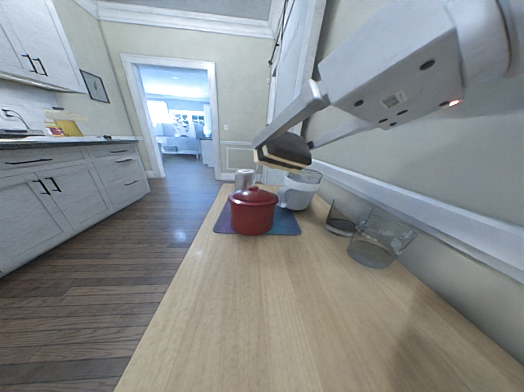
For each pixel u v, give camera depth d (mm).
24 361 599
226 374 150
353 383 149
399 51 89
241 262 285
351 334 187
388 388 147
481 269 214
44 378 561
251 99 2525
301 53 773
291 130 901
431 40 80
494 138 207
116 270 1009
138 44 2118
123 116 2440
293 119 156
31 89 1394
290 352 168
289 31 1073
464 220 220
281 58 1319
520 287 184
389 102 130
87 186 1292
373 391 145
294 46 934
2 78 1227
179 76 4126
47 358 610
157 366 153
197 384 143
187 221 1617
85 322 730
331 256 312
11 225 879
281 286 243
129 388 139
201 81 4423
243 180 436
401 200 313
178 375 148
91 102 1937
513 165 192
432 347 179
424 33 81
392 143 353
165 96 6287
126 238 1313
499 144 203
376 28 95
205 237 350
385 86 109
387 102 129
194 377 147
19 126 1329
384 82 105
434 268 267
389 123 173
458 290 236
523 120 186
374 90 111
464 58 95
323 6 630
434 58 91
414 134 307
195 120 6918
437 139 270
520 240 175
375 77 100
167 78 4327
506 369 164
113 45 2107
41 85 1381
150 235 1368
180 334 178
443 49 85
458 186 241
